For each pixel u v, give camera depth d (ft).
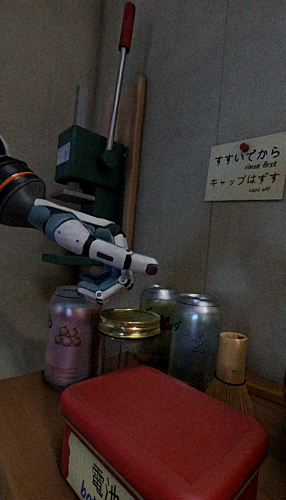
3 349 2.388
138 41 2.317
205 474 0.428
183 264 1.777
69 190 1.933
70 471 0.606
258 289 1.386
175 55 1.957
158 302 1.346
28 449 0.725
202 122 1.730
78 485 0.579
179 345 1.104
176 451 0.473
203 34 1.769
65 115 2.653
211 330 1.087
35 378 1.120
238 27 1.570
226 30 1.633
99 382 0.702
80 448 0.582
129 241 2.166
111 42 2.661
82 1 2.703
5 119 2.290
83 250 0.759
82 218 0.803
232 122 1.562
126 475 0.458
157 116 2.065
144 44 2.249
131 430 0.520
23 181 0.812
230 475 0.437
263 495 0.644
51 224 0.779
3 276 2.355
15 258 2.415
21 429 0.801
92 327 1.053
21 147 2.392
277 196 1.336
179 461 0.450
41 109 2.491
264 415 0.990
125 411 0.582
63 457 0.634
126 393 0.659
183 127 1.853
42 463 0.682
